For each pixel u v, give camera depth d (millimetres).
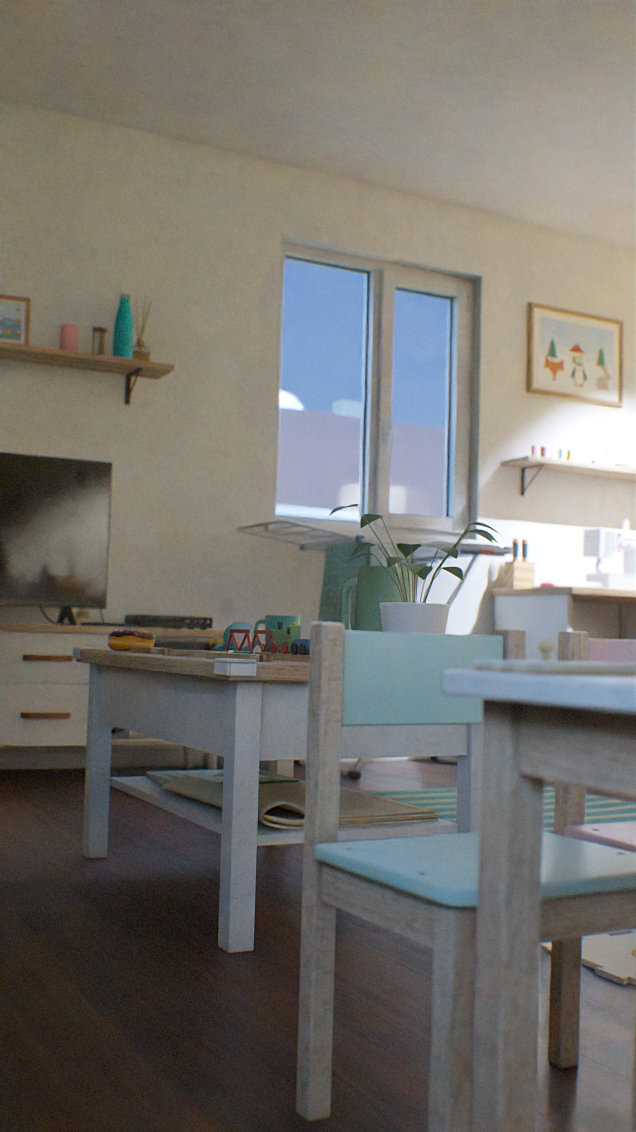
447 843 1204
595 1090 1269
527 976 903
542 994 1625
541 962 1791
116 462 4312
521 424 5189
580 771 840
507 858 899
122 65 3888
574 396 5316
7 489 3905
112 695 2456
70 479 4007
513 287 5205
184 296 4467
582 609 5256
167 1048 1368
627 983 1685
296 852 2670
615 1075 1316
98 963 1715
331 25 3594
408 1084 1277
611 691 750
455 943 981
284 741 1872
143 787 2399
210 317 4514
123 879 2313
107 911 2041
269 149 4551
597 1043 1424
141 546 4343
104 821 2532
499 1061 889
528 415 5210
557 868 1082
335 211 4795
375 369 4925
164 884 2281
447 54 3753
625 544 4980
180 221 4473
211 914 2046
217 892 2225
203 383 4488
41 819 3012
